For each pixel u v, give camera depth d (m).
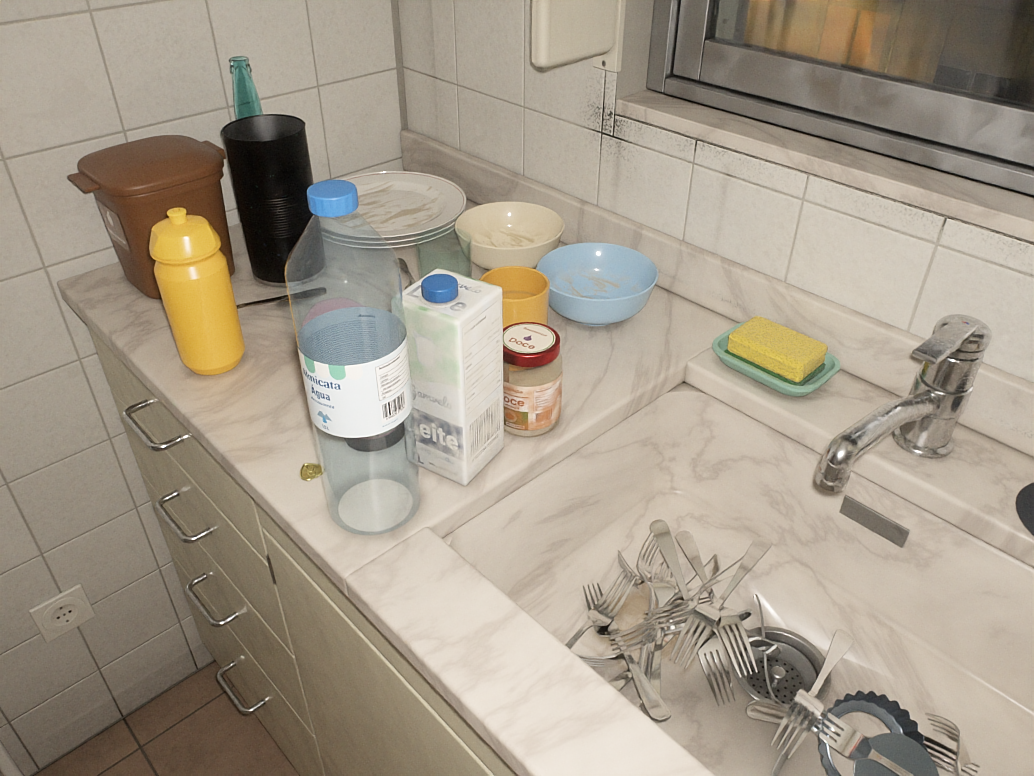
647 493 1.027
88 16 1.002
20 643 1.319
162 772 1.453
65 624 1.350
